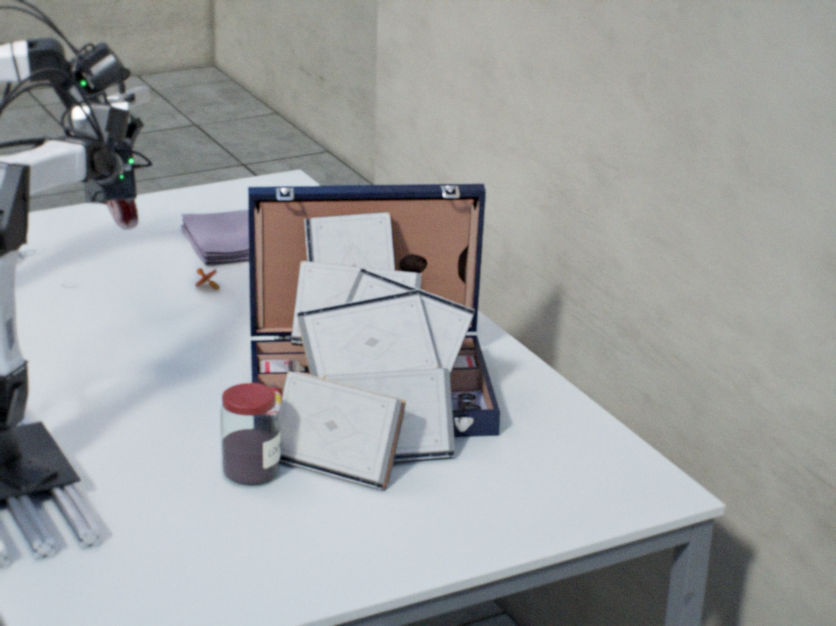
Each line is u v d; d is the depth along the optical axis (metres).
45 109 6.644
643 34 2.911
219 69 7.138
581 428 2.844
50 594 2.367
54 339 3.073
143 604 2.355
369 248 2.879
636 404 3.140
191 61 7.129
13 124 6.474
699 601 2.715
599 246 3.156
